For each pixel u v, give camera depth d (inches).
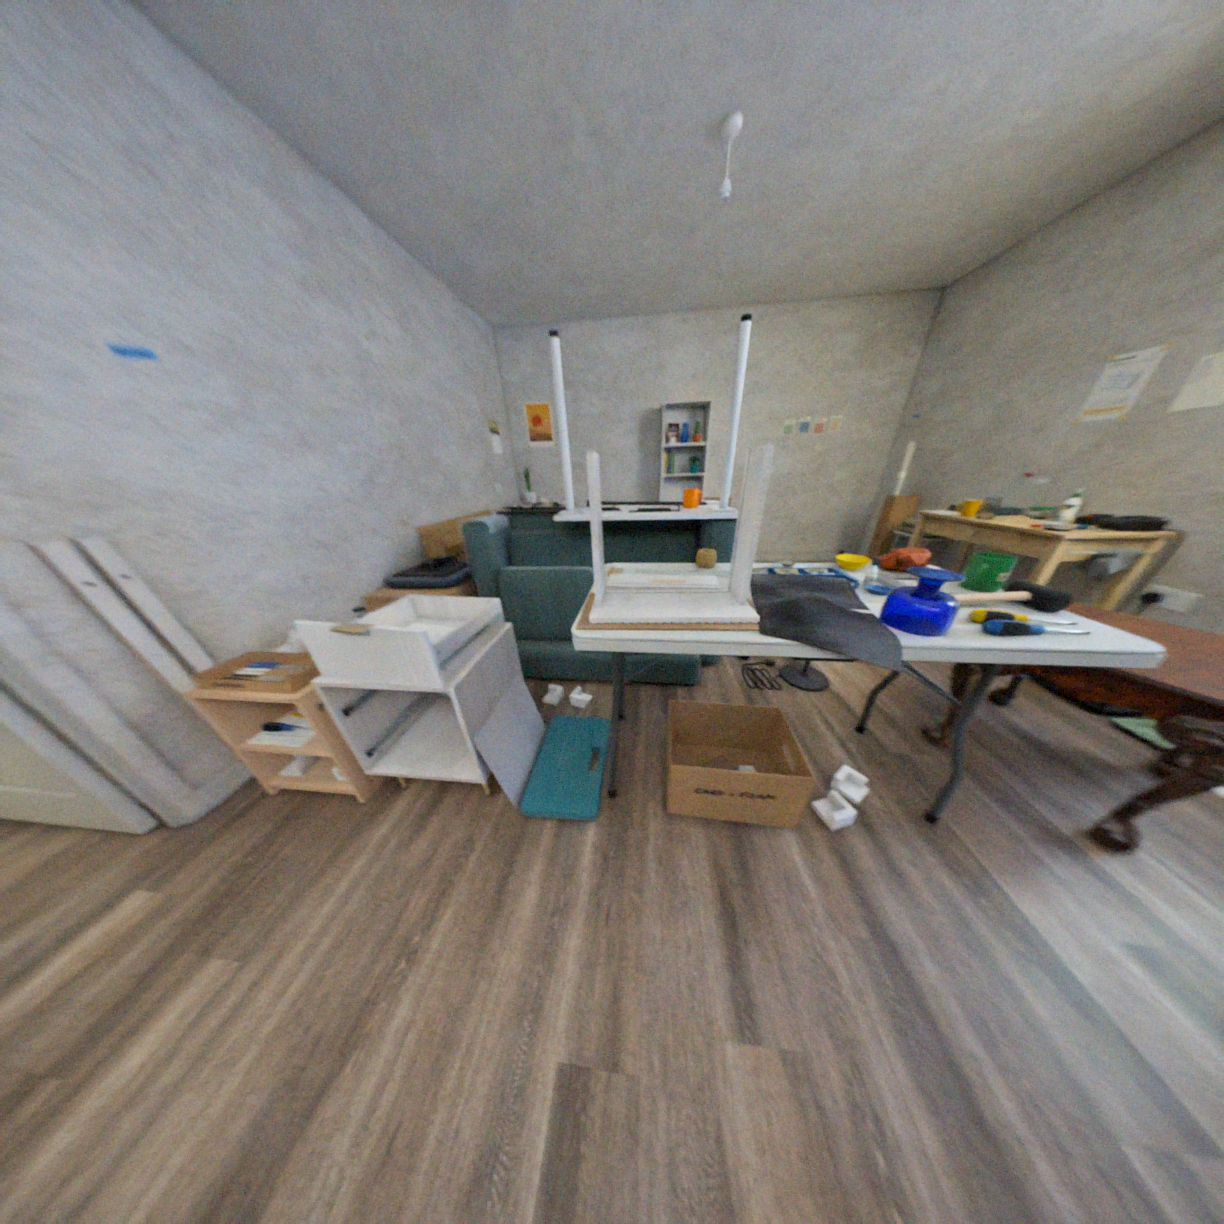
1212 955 28.17
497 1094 22.94
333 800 44.30
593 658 64.04
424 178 58.33
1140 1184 19.45
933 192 65.07
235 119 44.98
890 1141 20.92
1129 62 44.46
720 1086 22.96
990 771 45.33
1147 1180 19.56
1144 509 59.51
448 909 32.79
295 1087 23.46
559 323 115.57
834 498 132.19
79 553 33.32
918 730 52.58
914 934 30.00
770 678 66.18
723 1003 26.50
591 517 26.95
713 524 57.15
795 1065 23.67
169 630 38.37
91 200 33.63
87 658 33.91
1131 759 46.41
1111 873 33.89
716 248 79.66
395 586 68.03
